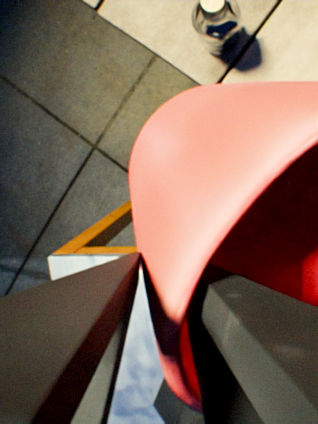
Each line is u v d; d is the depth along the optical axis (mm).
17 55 1177
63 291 58
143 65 1129
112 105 1166
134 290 92
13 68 1188
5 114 1224
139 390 492
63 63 1161
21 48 1171
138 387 491
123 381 492
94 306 54
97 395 63
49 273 1318
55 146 1220
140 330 471
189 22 331
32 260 1318
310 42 320
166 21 333
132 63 1132
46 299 53
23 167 1251
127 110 1163
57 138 1213
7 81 1200
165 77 1127
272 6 319
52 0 1126
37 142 1226
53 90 1183
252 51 328
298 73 326
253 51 328
